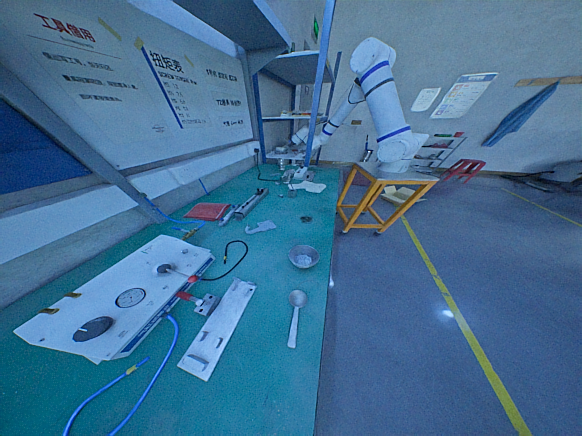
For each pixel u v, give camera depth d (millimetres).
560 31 1684
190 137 617
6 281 333
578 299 963
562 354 745
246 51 745
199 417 206
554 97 2038
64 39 301
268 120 1222
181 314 313
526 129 2341
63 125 314
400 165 976
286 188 851
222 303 326
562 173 2376
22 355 262
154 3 431
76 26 310
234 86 767
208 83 625
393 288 1037
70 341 221
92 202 376
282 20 1063
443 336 810
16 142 282
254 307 323
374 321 873
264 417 205
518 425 577
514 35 1776
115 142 412
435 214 1793
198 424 201
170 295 310
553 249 1316
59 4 287
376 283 1069
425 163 3114
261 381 233
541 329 832
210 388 228
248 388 227
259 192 727
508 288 1028
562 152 2428
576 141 2293
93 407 214
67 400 219
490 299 968
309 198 745
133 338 257
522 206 1925
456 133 2442
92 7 321
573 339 794
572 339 794
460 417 594
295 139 1241
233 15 484
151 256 332
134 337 259
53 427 200
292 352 261
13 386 231
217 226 563
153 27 420
